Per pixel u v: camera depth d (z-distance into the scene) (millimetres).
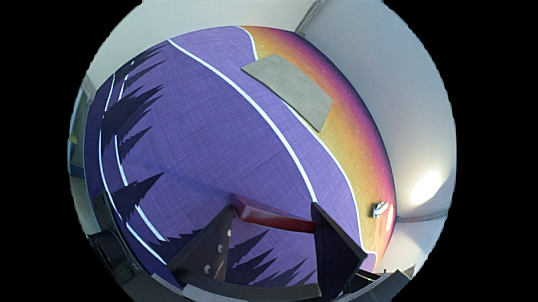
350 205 213
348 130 271
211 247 51
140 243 76
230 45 218
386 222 295
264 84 205
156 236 94
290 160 186
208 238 51
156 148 125
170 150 132
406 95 190
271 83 208
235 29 254
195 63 175
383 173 328
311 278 142
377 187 283
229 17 214
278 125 195
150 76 136
